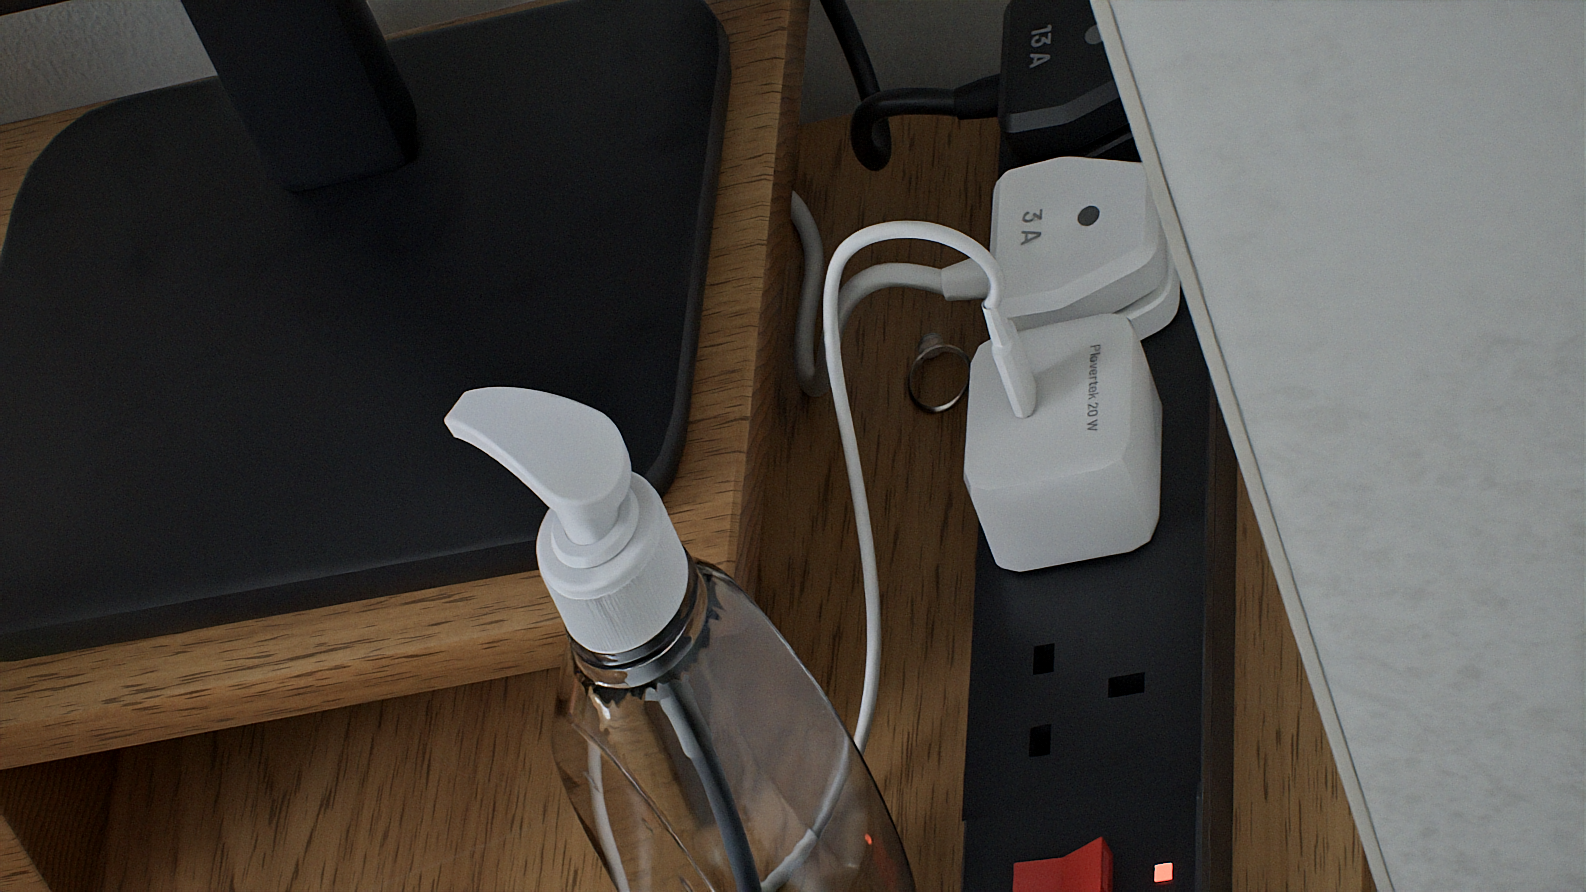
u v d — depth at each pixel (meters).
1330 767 1.068
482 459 1.089
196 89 1.214
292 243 1.162
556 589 0.958
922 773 1.112
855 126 1.190
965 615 1.138
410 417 1.107
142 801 1.204
